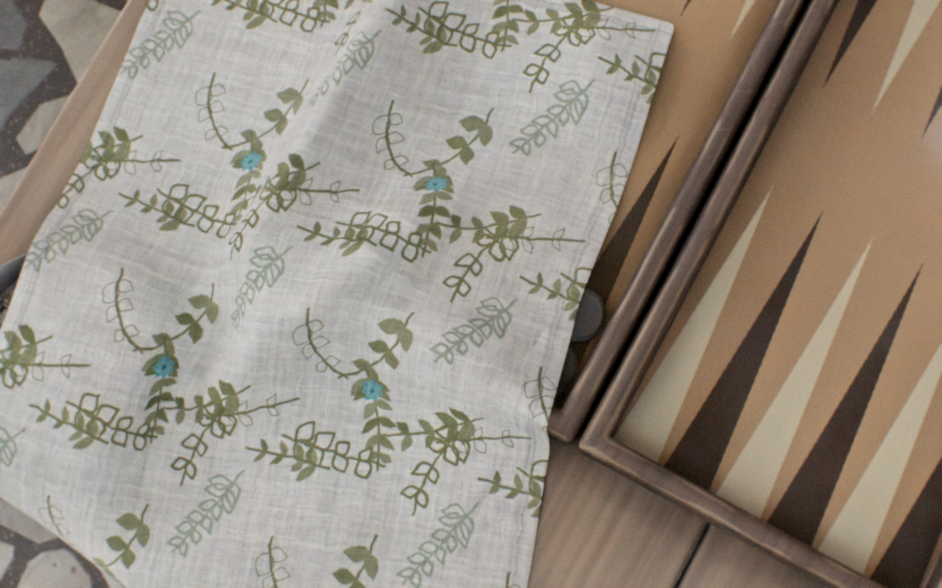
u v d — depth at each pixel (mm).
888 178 695
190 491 694
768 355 683
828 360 680
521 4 724
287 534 687
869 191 694
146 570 687
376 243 681
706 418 679
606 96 702
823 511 667
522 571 676
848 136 700
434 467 689
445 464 688
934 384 674
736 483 672
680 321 689
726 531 667
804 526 666
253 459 695
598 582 674
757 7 716
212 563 685
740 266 692
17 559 1199
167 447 699
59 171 732
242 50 736
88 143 734
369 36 701
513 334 682
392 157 711
